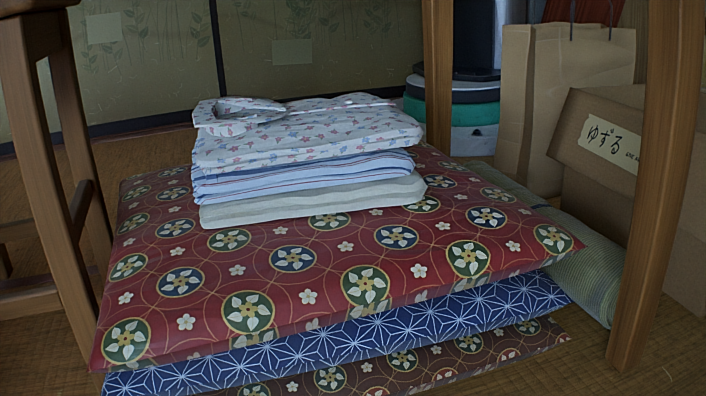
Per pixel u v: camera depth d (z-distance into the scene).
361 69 1.696
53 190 0.418
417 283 0.439
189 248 0.468
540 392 0.502
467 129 1.210
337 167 0.499
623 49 0.877
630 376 0.504
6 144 1.455
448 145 0.902
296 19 1.569
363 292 0.426
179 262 0.447
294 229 0.495
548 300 0.497
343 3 1.592
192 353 0.387
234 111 0.593
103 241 0.652
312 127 0.505
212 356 0.435
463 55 1.380
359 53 1.673
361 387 0.476
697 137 0.537
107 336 0.373
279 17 1.551
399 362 0.494
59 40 0.530
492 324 0.490
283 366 0.442
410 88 1.296
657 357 0.524
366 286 0.428
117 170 1.230
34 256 0.826
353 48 1.660
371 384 0.478
